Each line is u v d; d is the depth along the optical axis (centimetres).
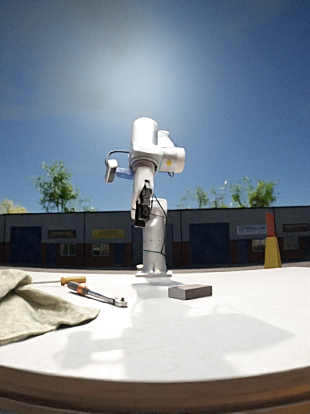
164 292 71.3
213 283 89.1
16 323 28.2
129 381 18.4
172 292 60.8
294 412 17.8
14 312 30.2
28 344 25.1
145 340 28.9
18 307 31.9
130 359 22.9
